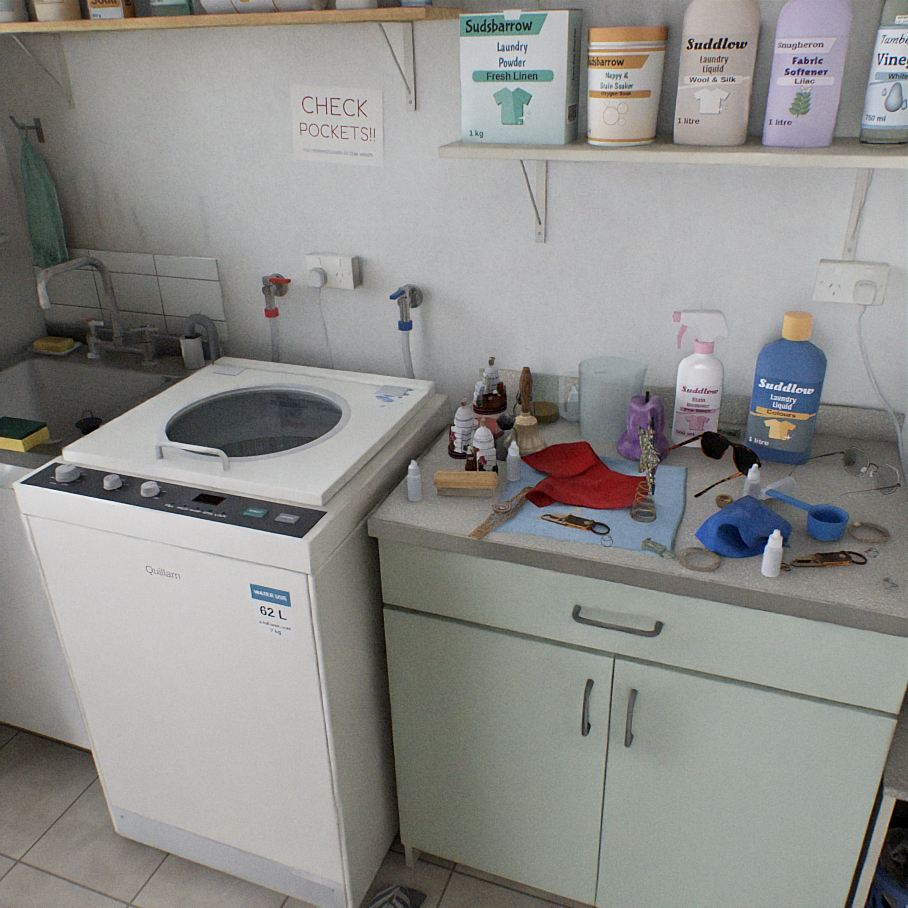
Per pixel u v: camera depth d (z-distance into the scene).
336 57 1.686
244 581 1.382
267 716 1.513
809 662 1.236
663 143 1.409
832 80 1.264
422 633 1.488
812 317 1.430
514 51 1.397
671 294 1.650
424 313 1.861
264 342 2.052
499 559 1.335
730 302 1.616
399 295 1.775
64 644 1.646
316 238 1.878
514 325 1.797
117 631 1.565
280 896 1.772
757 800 1.379
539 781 1.542
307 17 1.471
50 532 1.510
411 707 1.580
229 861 1.766
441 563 1.405
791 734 1.300
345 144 1.757
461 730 1.558
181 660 1.533
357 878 1.679
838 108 1.417
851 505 1.395
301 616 1.369
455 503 1.435
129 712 1.665
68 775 2.079
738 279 1.593
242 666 1.478
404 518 1.395
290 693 1.462
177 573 1.433
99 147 1.981
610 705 1.411
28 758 2.132
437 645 1.487
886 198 1.448
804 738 1.295
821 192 1.480
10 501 1.747
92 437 1.591
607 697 1.400
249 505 1.394
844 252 1.504
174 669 1.552
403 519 1.392
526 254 1.720
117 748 1.736
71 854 1.877
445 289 1.818
